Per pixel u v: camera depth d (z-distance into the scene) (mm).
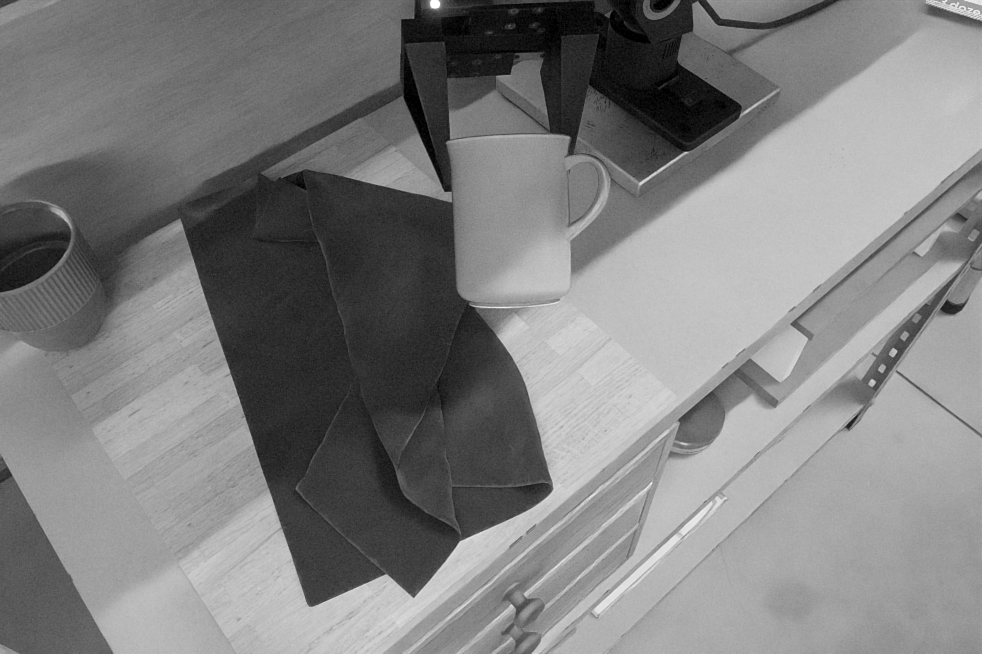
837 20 851
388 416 585
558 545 659
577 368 621
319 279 671
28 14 567
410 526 552
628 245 688
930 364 1632
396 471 553
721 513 1363
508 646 785
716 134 738
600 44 792
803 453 1421
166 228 706
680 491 959
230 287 668
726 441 994
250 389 614
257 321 649
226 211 714
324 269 676
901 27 843
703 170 734
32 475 581
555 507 561
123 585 536
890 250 948
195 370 626
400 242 672
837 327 1061
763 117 771
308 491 563
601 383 613
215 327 646
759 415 1013
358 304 644
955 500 1473
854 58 817
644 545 924
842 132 759
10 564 1438
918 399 1588
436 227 699
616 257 681
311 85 773
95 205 700
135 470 580
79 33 599
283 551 546
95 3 593
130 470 581
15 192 644
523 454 570
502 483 568
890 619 1359
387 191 724
